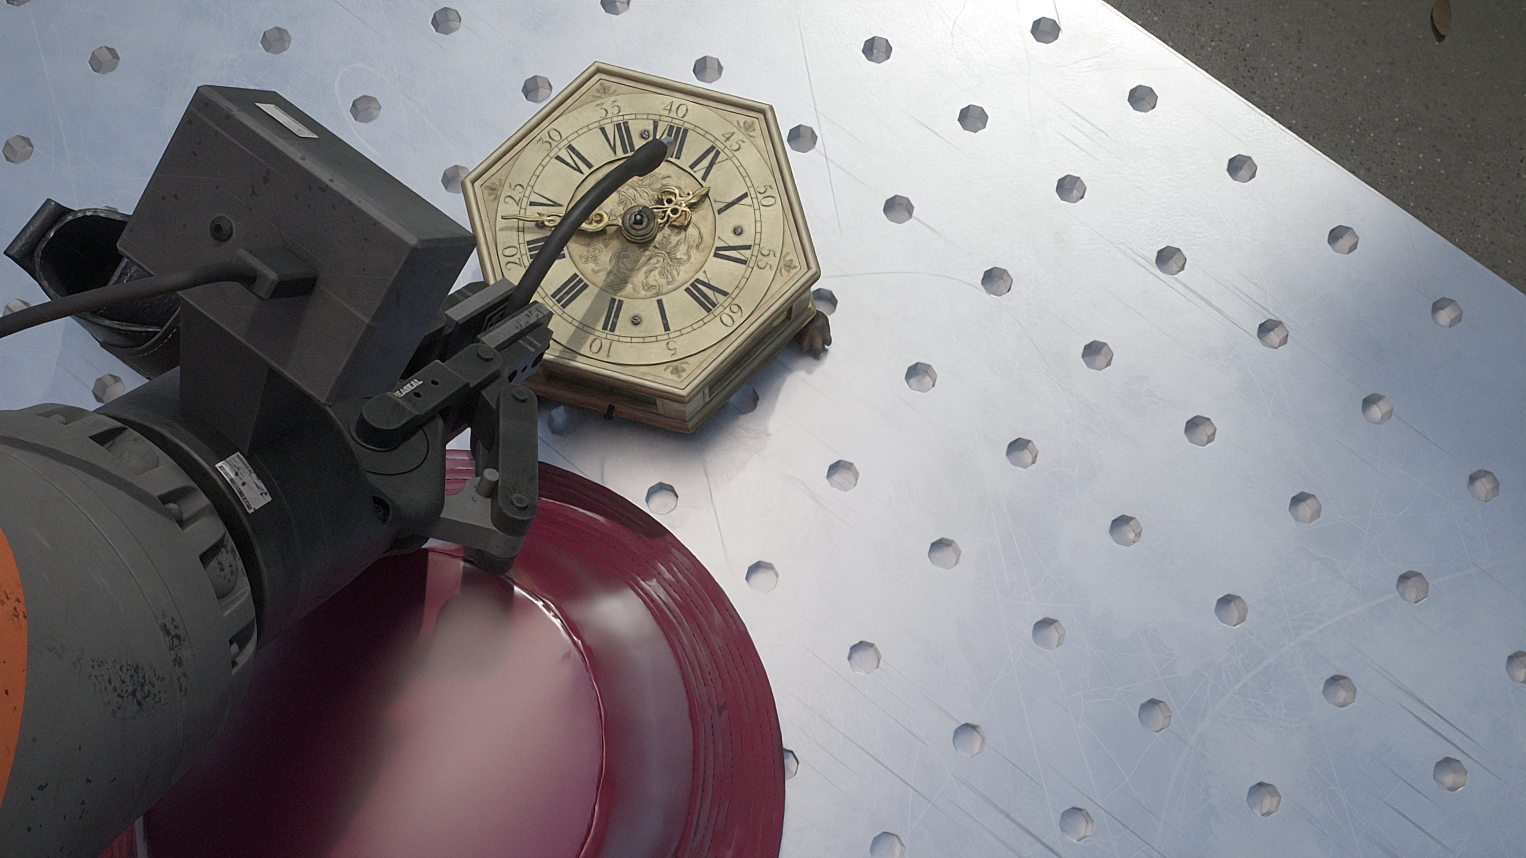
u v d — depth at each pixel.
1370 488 0.678
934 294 0.697
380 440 0.484
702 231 0.633
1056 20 0.727
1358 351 0.691
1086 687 0.658
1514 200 1.461
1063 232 0.703
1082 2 0.729
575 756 0.526
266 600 0.429
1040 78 0.720
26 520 0.363
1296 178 0.710
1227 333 0.693
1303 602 0.666
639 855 0.553
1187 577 0.669
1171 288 0.698
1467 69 1.490
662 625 0.617
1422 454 0.681
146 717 0.374
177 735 0.387
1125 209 0.706
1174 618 0.665
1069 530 0.673
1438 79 1.488
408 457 0.489
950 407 0.685
